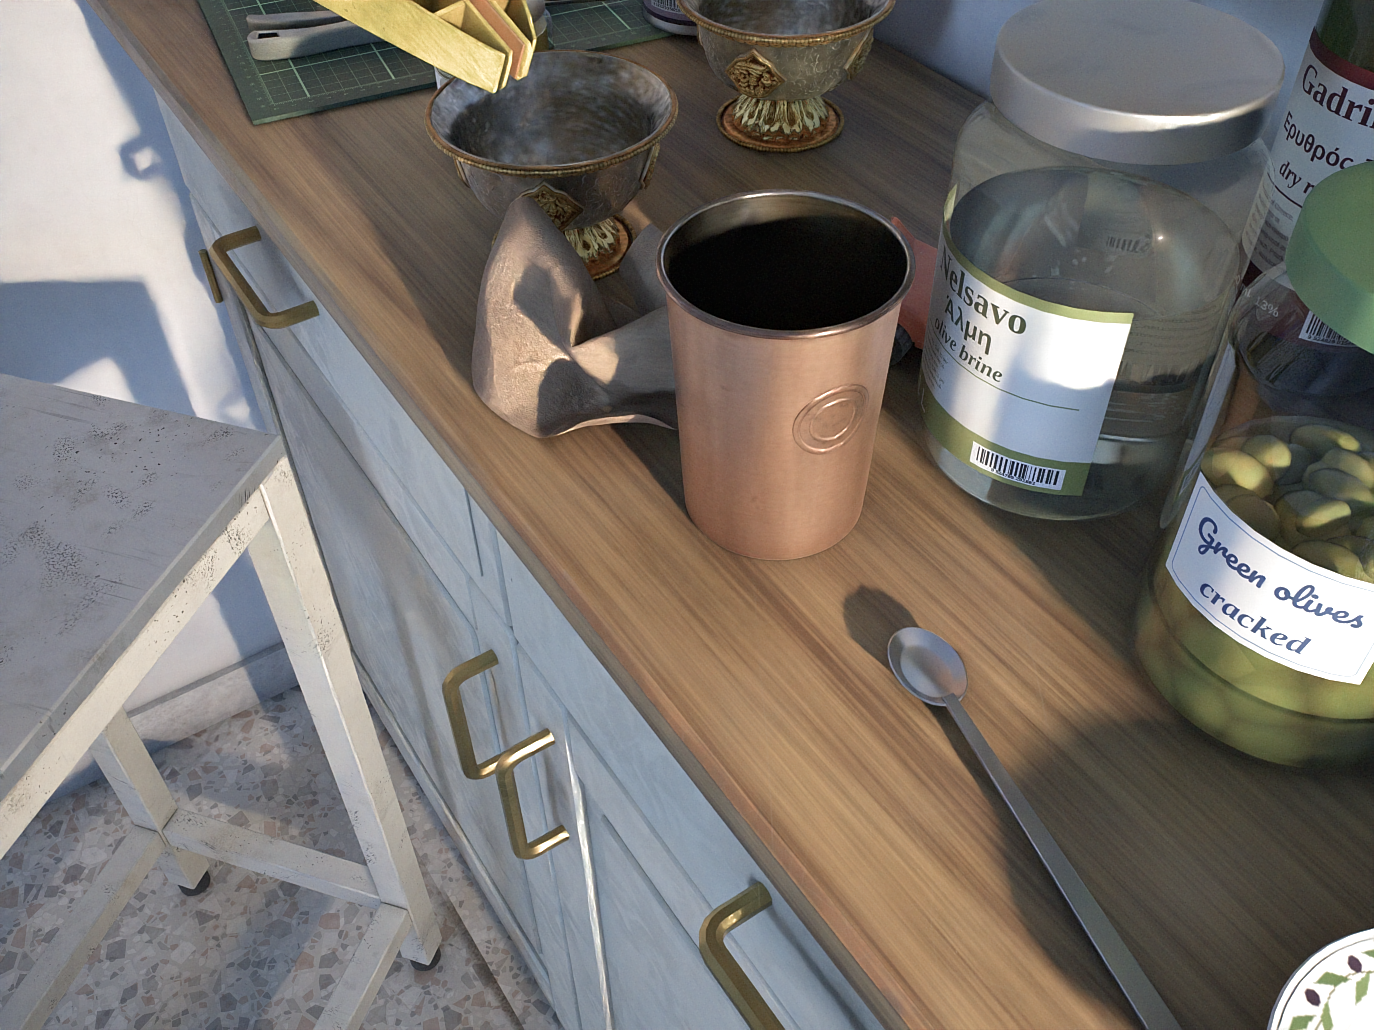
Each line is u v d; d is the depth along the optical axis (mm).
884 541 472
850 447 433
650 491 493
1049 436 442
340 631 909
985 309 426
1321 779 397
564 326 486
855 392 413
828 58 635
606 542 474
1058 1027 342
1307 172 471
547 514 484
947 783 397
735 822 402
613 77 597
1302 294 319
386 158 678
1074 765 401
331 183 660
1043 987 350
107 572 700
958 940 360
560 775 713
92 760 1391
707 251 444
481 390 527
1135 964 350
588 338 496
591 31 779
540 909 961
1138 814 389
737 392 408
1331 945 332
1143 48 394
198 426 787
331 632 897
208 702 1437
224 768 1420
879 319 396
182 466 761
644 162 569
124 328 1123
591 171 535
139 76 1003
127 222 1068
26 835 1362
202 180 919
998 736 410
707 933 468
